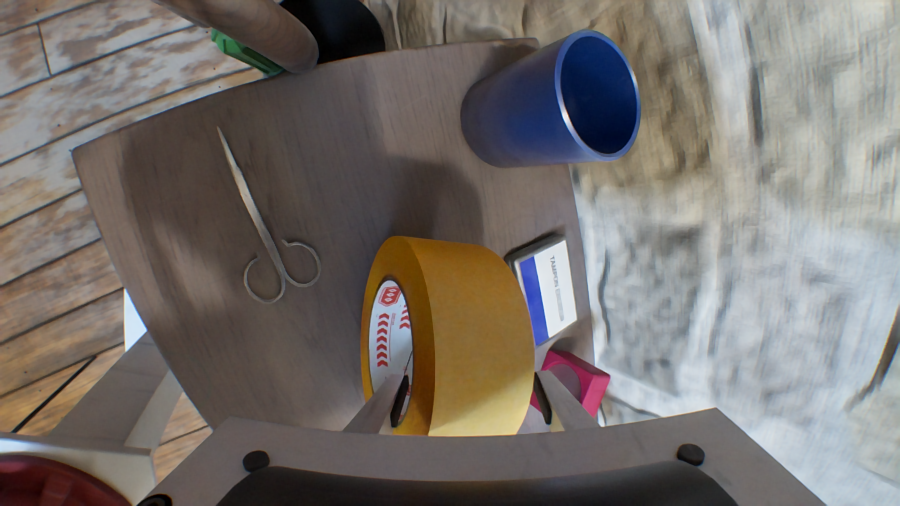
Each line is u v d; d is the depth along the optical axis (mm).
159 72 656
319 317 212
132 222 151
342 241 212
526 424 320
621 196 261
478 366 124
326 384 221
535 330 278
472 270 148
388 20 492
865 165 102
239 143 174
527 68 165
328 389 222
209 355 182
